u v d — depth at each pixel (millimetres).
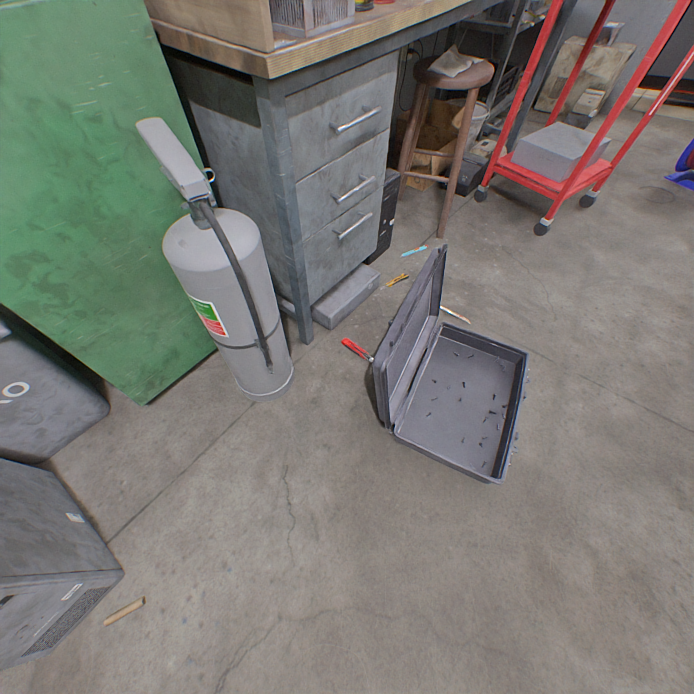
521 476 947
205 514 890
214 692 699
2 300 603
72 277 667
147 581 806
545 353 1199
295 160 711
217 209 673
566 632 754
